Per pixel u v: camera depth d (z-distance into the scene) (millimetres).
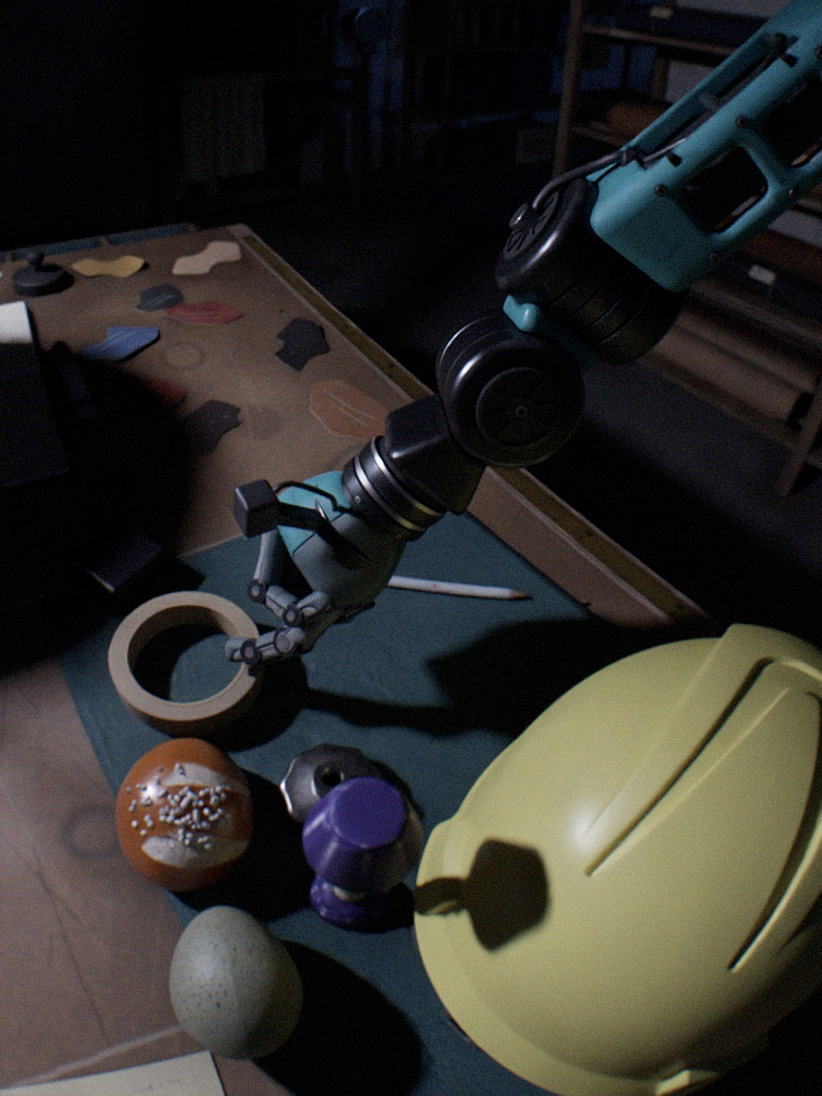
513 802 186
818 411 1373
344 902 191
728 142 263
